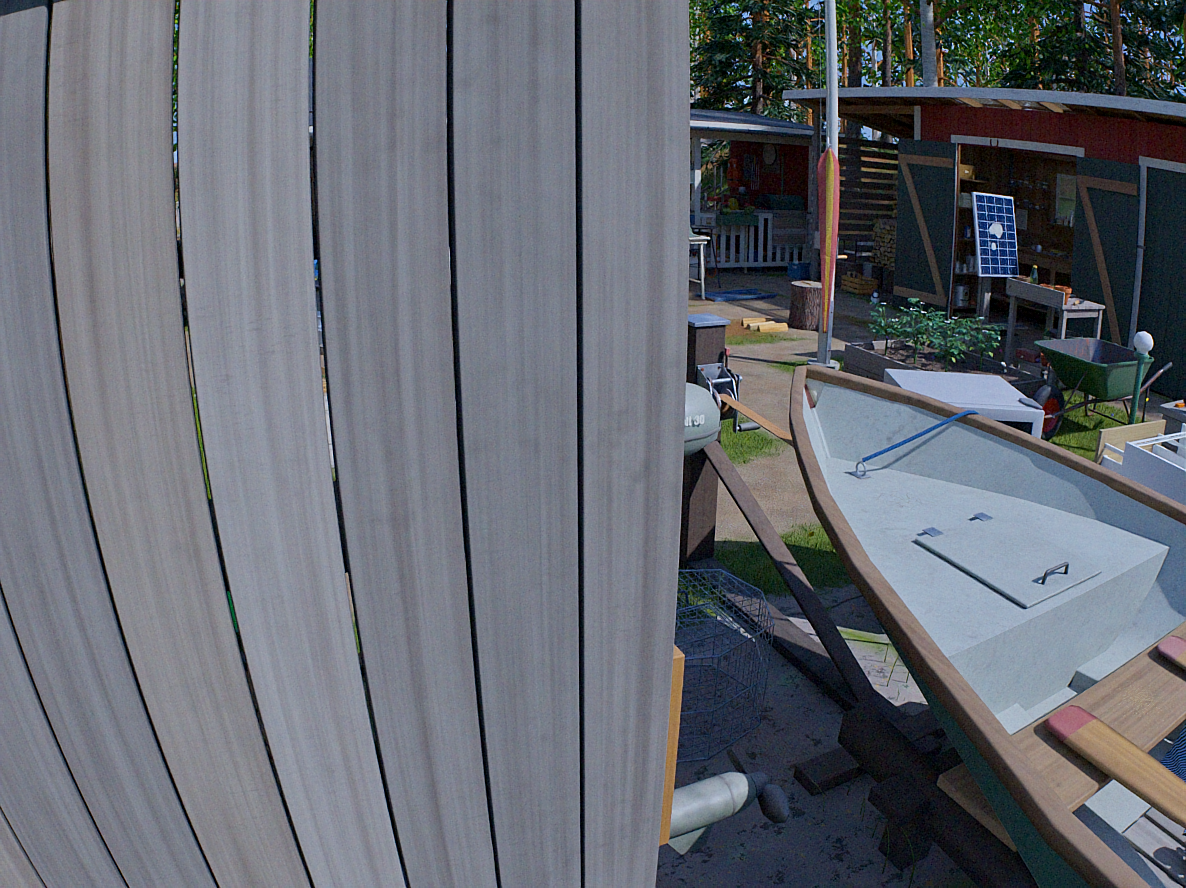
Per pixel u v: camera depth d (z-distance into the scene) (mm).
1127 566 1708
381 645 795
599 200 736
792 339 7281
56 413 601
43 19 484
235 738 763
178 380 640
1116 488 1937
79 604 657
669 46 709
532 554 828
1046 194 8400
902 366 5375
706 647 2773
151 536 670
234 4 552
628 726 957
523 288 736
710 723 2174
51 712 672
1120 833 1190
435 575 794
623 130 721
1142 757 1211
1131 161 5660
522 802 935
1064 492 2042
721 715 2409
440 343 723
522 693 880
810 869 1790
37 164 528
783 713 2407
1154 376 4719
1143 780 1149
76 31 502
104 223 571
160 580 685
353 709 806
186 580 695
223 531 697
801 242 11493
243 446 681
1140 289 5903
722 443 4703
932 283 8391
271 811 807
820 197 5799
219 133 587
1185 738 1428
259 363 665
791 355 6725
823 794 2049
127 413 629
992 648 1500
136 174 570
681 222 774
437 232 689
